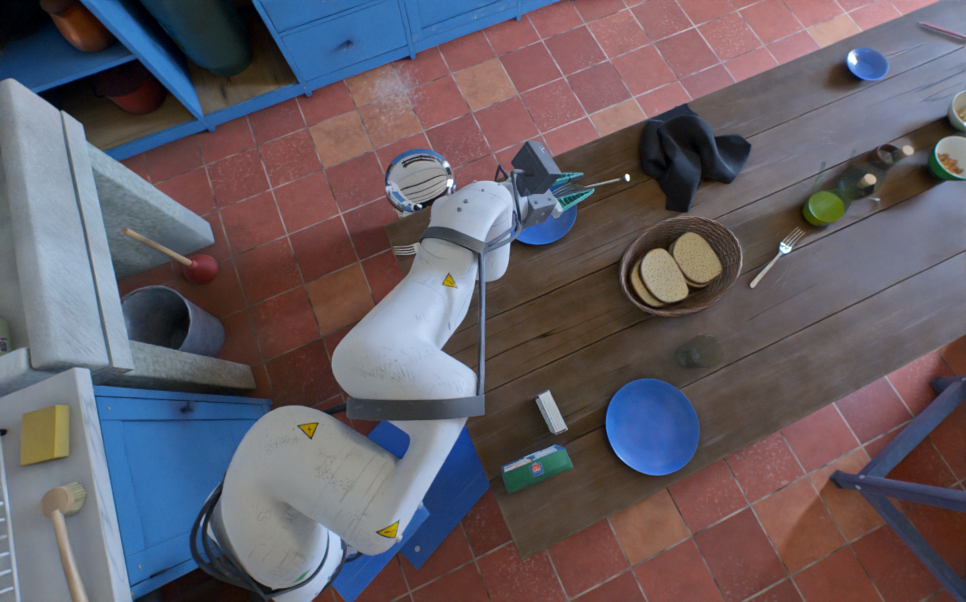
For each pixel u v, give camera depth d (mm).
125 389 1033
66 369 959
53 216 1053
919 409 1678
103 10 1482
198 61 1911
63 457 844
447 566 1545
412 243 1075
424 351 413
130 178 1485
